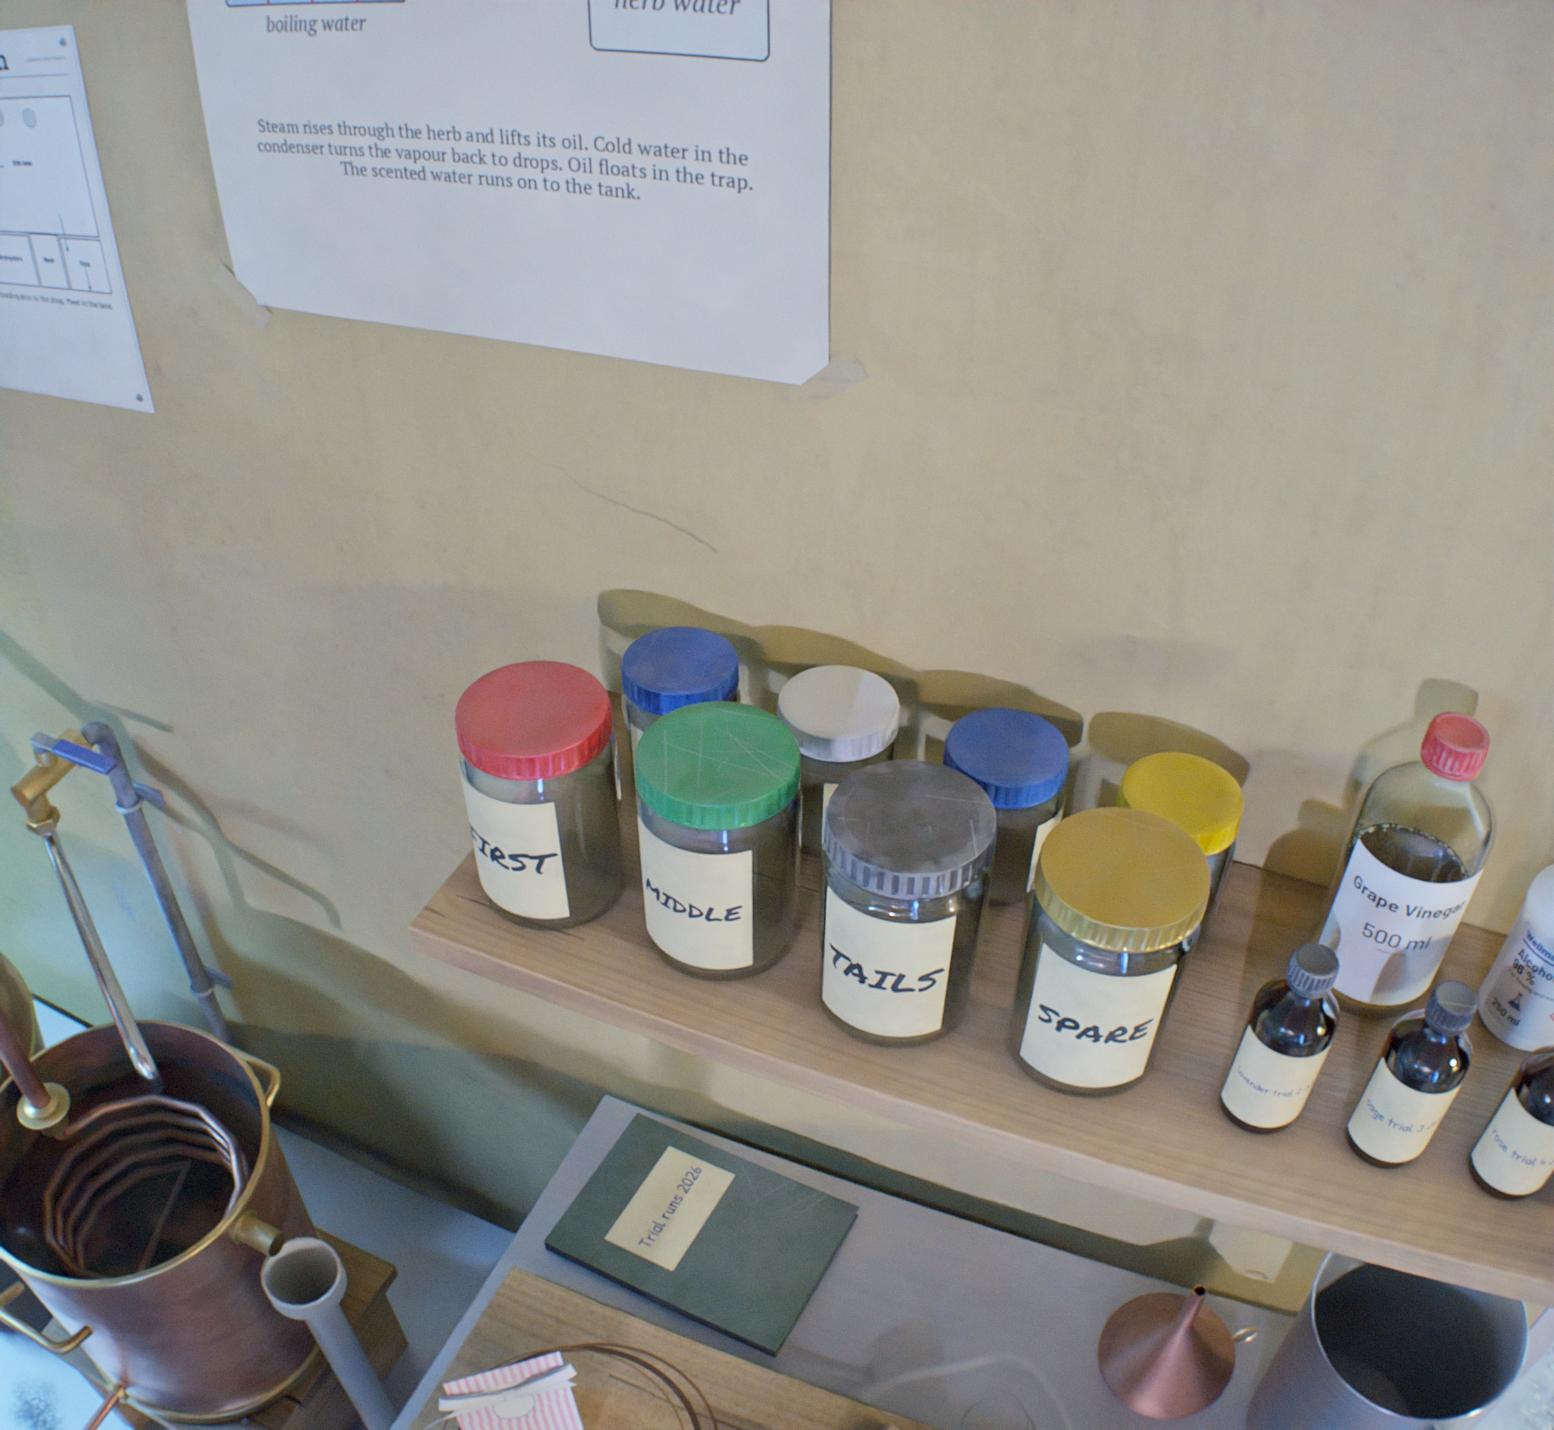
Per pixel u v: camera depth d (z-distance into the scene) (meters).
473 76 0.733
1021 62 0.620
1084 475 0.738
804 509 0.825
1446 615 0.694
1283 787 0.801
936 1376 1.020
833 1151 1.211
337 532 0.999
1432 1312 0.928
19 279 0.979
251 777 1.237
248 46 0.773
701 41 0.672
